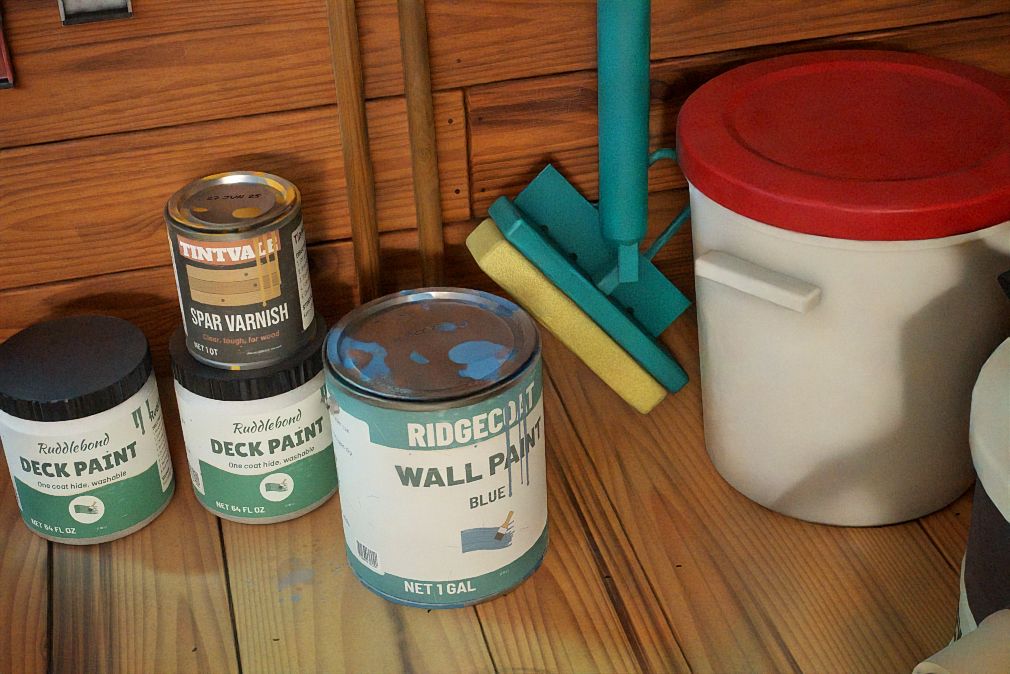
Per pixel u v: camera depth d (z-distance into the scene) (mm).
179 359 1317
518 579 1286
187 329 1309
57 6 1369
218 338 1287
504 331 1252
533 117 1524
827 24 1547
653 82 1535
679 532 1338
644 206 1395
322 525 1367
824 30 1549
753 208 1183
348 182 1441
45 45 1383
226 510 1363
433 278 1500
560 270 1380
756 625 1239
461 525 1229
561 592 1281
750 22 1527
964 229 1154
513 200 1425
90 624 1274
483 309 1279
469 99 1501
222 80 1435
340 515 1377
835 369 1236
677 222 1472
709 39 1526
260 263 1255
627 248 1406
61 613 1287
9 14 1363
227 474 1340
